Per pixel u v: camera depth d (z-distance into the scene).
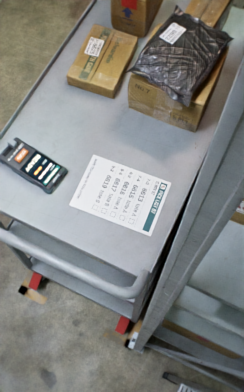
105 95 1.158
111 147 1.106
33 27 2.422
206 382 1.723
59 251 1.379
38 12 2.466
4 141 1.108
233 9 1.296
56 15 2.459
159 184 1.065
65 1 2.502
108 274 1.353
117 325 1.717
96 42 1.189
